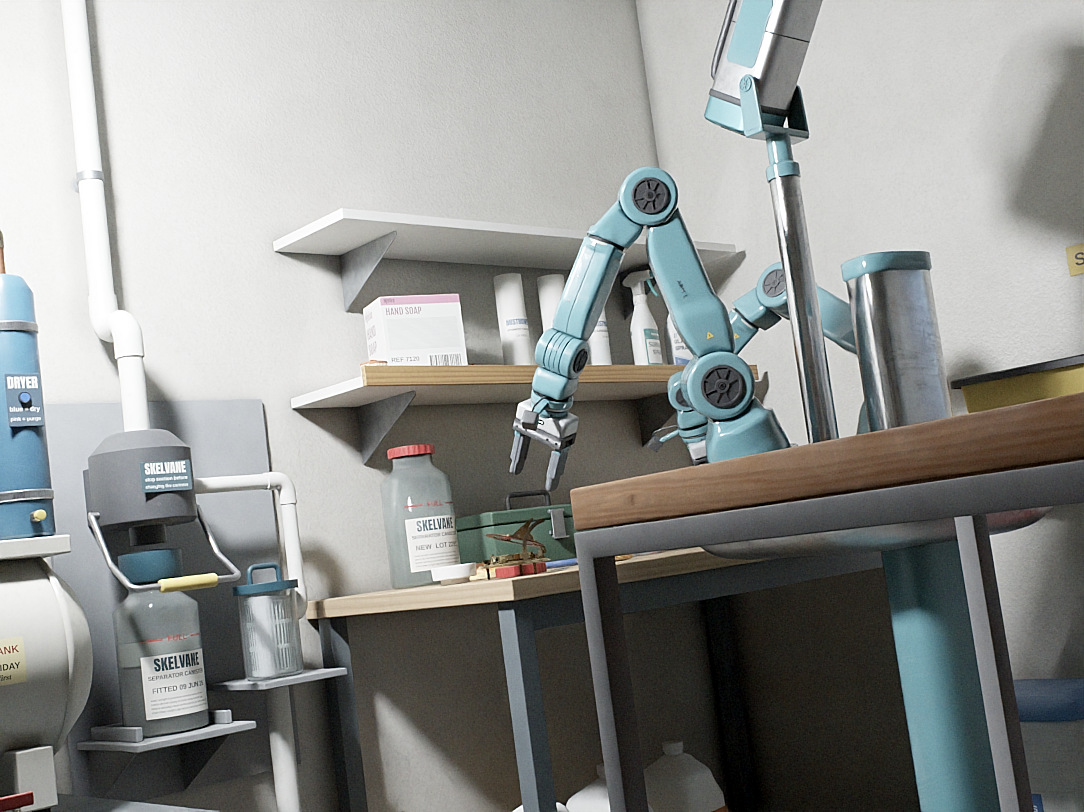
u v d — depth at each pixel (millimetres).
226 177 2657
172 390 2504
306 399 2626
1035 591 2805
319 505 2677
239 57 2723
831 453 873
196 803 2404
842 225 3131
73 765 2257
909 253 2042
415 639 2780
